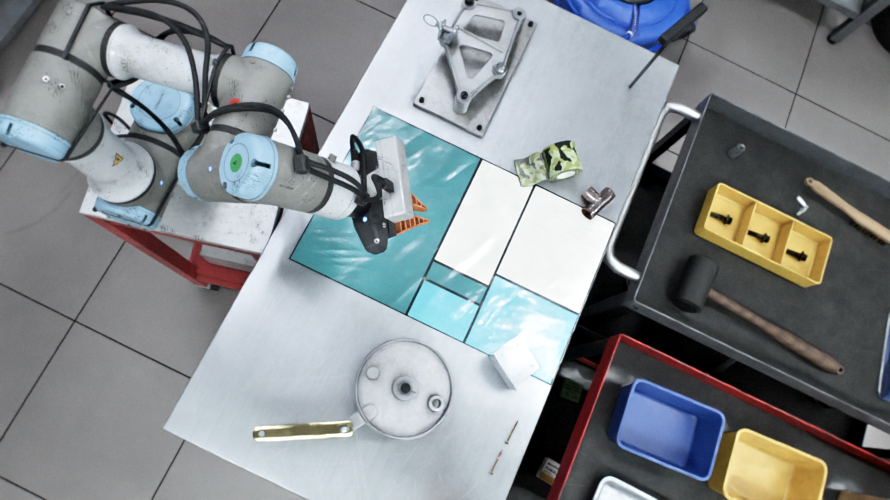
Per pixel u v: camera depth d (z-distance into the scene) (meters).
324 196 0.617
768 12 2.265
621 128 1.057
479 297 0.956
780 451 1.002
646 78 1.087
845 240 1.152
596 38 1.095
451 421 0.907
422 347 0.881
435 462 0.891
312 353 0.908
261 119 0.644
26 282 1.736
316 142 1.273
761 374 1.409
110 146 0.736
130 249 1.792
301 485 0.863
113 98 1.896
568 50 1.083
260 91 0.644
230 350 0.895
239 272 1.596
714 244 1.118
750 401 1.037
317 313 0.923
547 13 1.096
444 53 1.041
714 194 1.099
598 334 1.341
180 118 0.867
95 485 1.632
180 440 1.684
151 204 0.861
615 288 1.418
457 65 0.998
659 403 1.032
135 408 1.690
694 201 1.134
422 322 0.937
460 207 0.988
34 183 1.805
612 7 1.978
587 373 1.363
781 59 2.220
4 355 1.683
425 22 0.989
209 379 0.882
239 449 0.864
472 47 1.010
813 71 2.224
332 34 2.035
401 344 0.878
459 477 0.890
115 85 0.682
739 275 1.109
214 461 1.681
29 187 1.801
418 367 0.873
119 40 0.650
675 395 0.971
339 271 0.941
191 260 1.602
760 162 1.171
